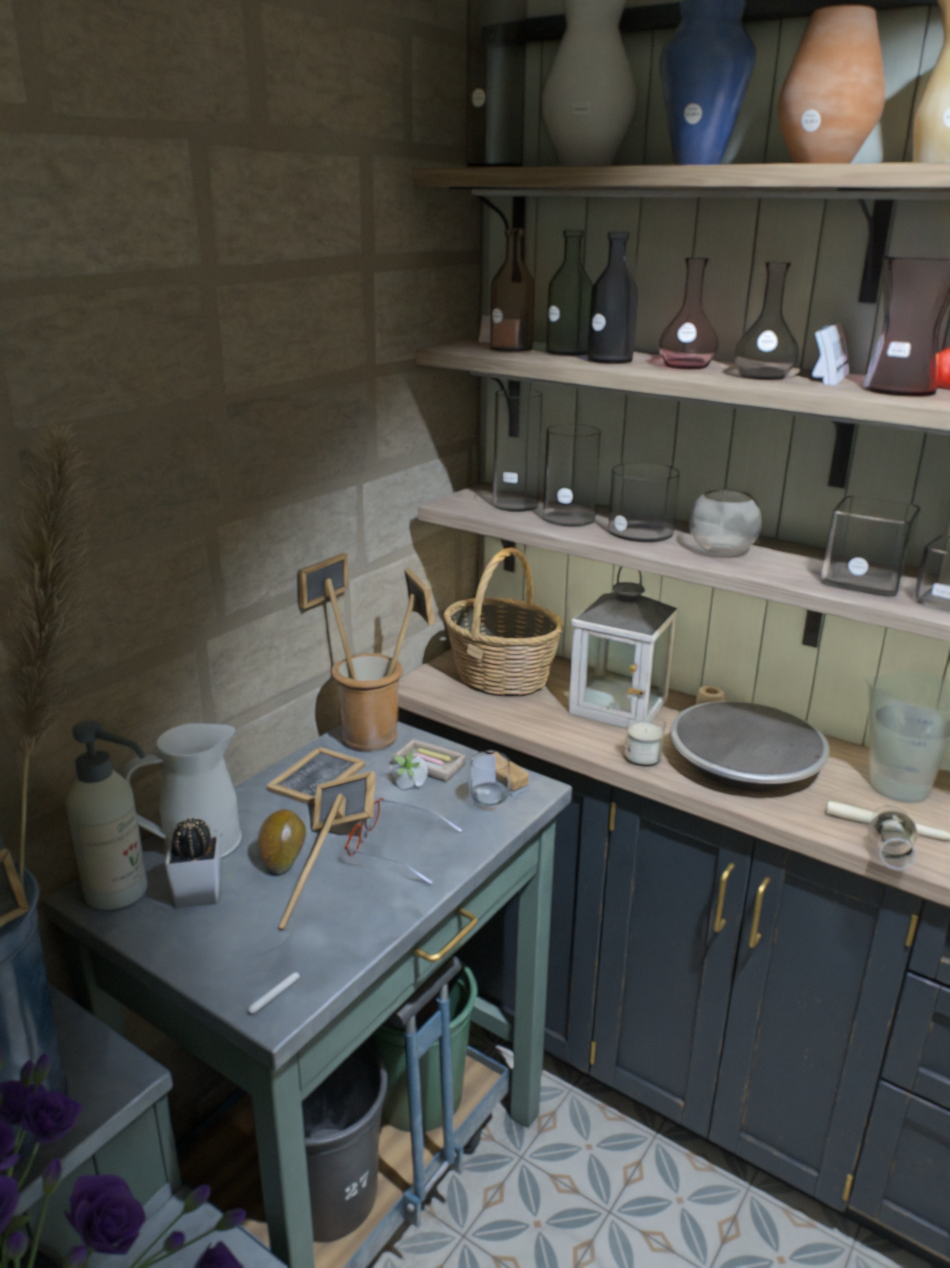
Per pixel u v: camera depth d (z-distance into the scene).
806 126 1.334
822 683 1.788
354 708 1.756
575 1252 1.771
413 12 1.620
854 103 1.302
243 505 1.579
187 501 1.479
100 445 1.334
